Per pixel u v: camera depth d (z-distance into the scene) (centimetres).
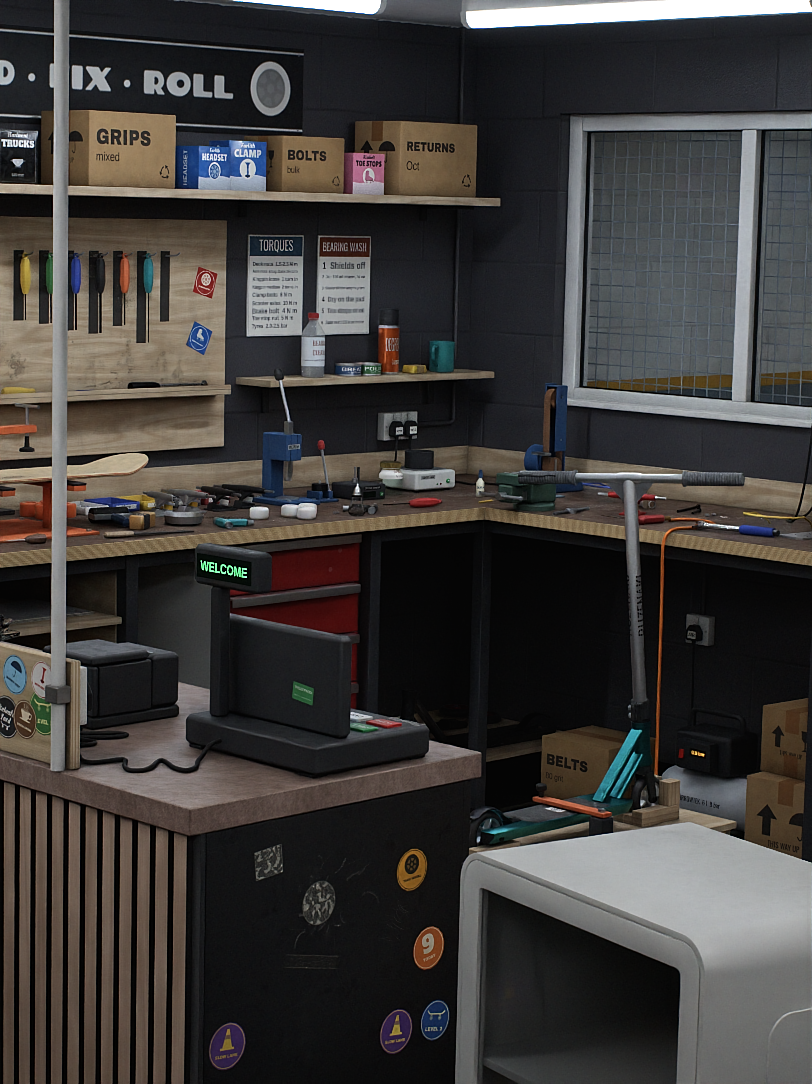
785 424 721.4
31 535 621.2
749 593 737.5
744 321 737.0
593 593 781.1
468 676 818.8
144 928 353.8
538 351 790.0
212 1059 351.1
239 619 380.7
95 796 358.4
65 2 350.1
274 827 354.7
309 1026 363.8
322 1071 366.7
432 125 755.8
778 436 725.7
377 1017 373.6
